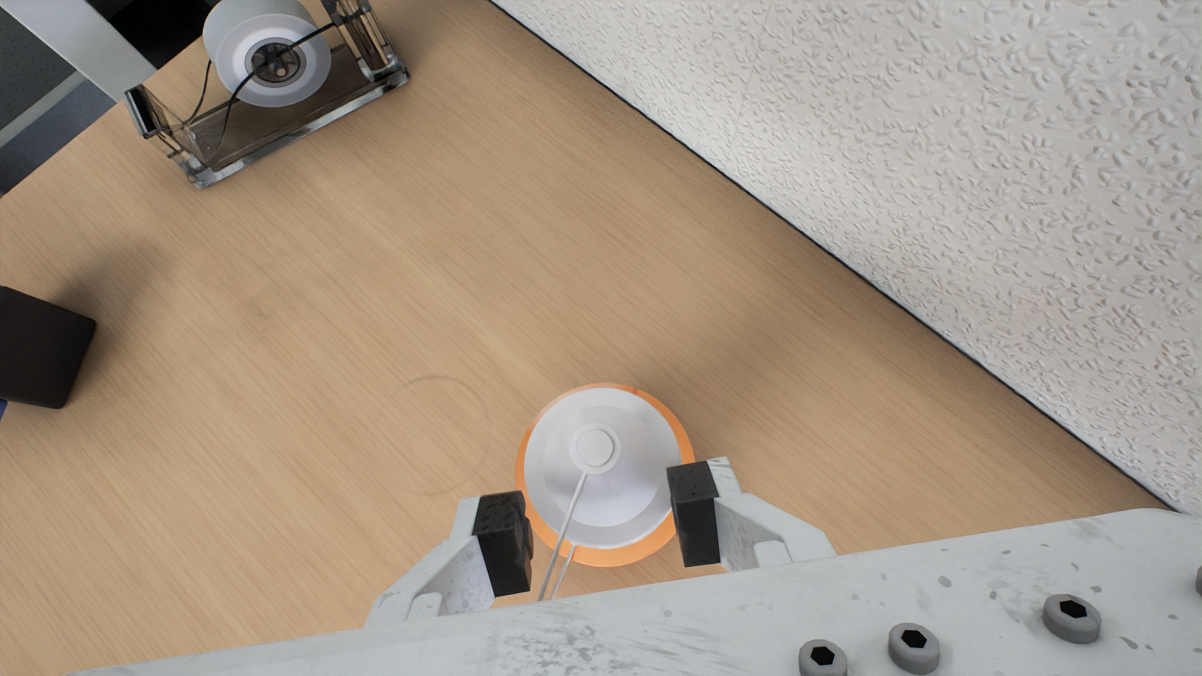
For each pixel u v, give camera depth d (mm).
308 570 308
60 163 381
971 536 99
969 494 303
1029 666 77
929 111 229
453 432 324
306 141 377
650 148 364
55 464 329
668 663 86
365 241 356
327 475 321
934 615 86
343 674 93
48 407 329
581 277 344
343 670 94
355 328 342
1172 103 170
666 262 344
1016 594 87
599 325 336
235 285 353
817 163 296
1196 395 240
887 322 329
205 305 350
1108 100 182
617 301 339
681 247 346
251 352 341
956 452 309
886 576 93
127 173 377
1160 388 250
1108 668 75
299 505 317
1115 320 240
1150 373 248
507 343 336
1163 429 266
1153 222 200
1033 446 308
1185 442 262
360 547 310
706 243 346
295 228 361
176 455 328
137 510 321
